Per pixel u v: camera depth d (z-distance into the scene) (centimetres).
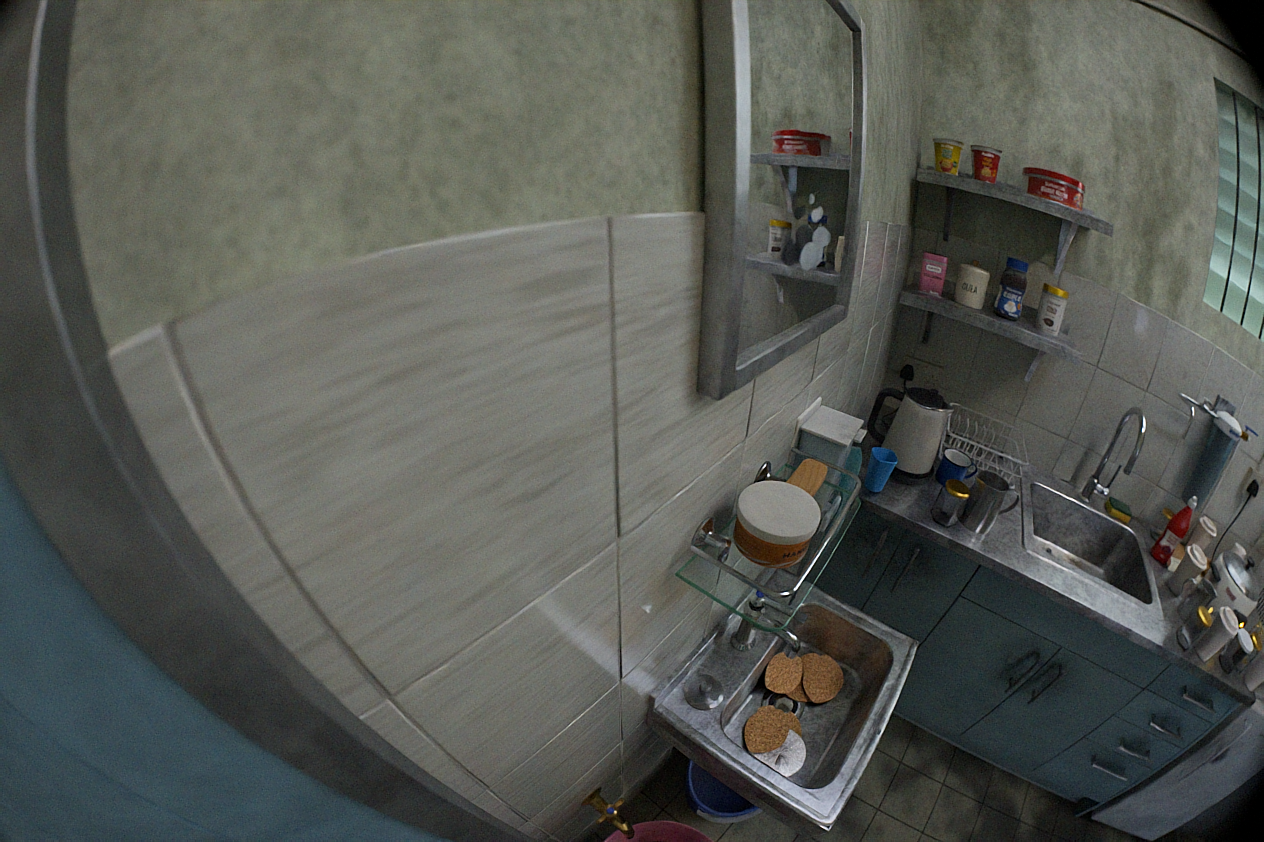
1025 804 64.6
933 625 89.0
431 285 15.5
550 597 29.4
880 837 77.6
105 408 6.7
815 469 49.9
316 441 14.3
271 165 9.7
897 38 49.3
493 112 14.4
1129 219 46.3
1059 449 86.3
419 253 14.6
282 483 13.6
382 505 17.4
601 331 23.4
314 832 17.1
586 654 37.1
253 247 10.5
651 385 28.6
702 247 27.2
